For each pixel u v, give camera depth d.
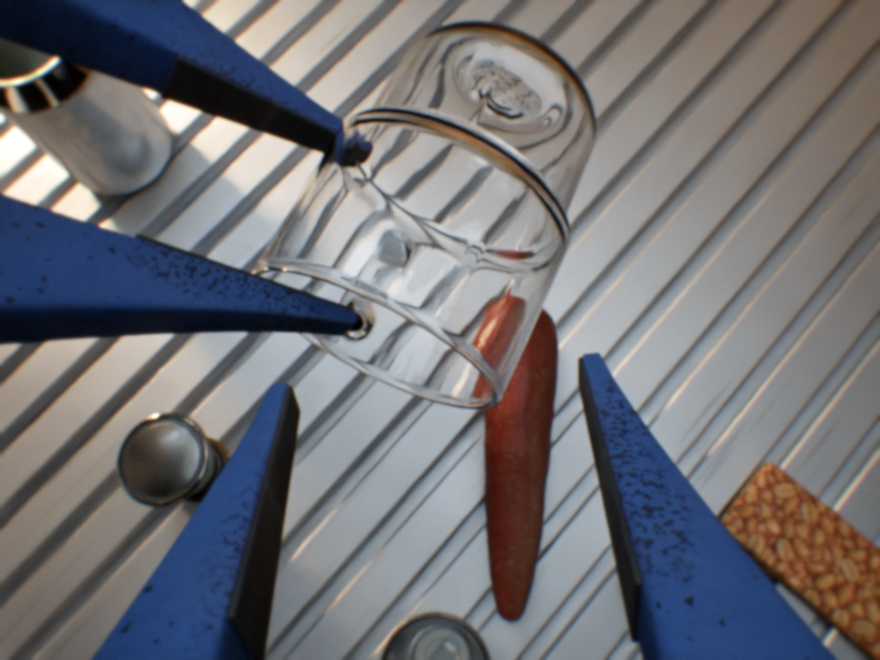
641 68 0.471
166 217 0.467
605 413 0.153
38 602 0.399
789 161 0.460
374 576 0.392
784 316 0.420
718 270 0.430
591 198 0.447
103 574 0.413
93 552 0.405
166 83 0.214
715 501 0.393
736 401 0.419
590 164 0.454
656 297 0.428
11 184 0.483
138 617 0.125
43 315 0.161
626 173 0.464
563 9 0.487
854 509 0.388
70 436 0.424
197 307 0.181
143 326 0.181
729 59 0.483
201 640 0.120
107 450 0.420
